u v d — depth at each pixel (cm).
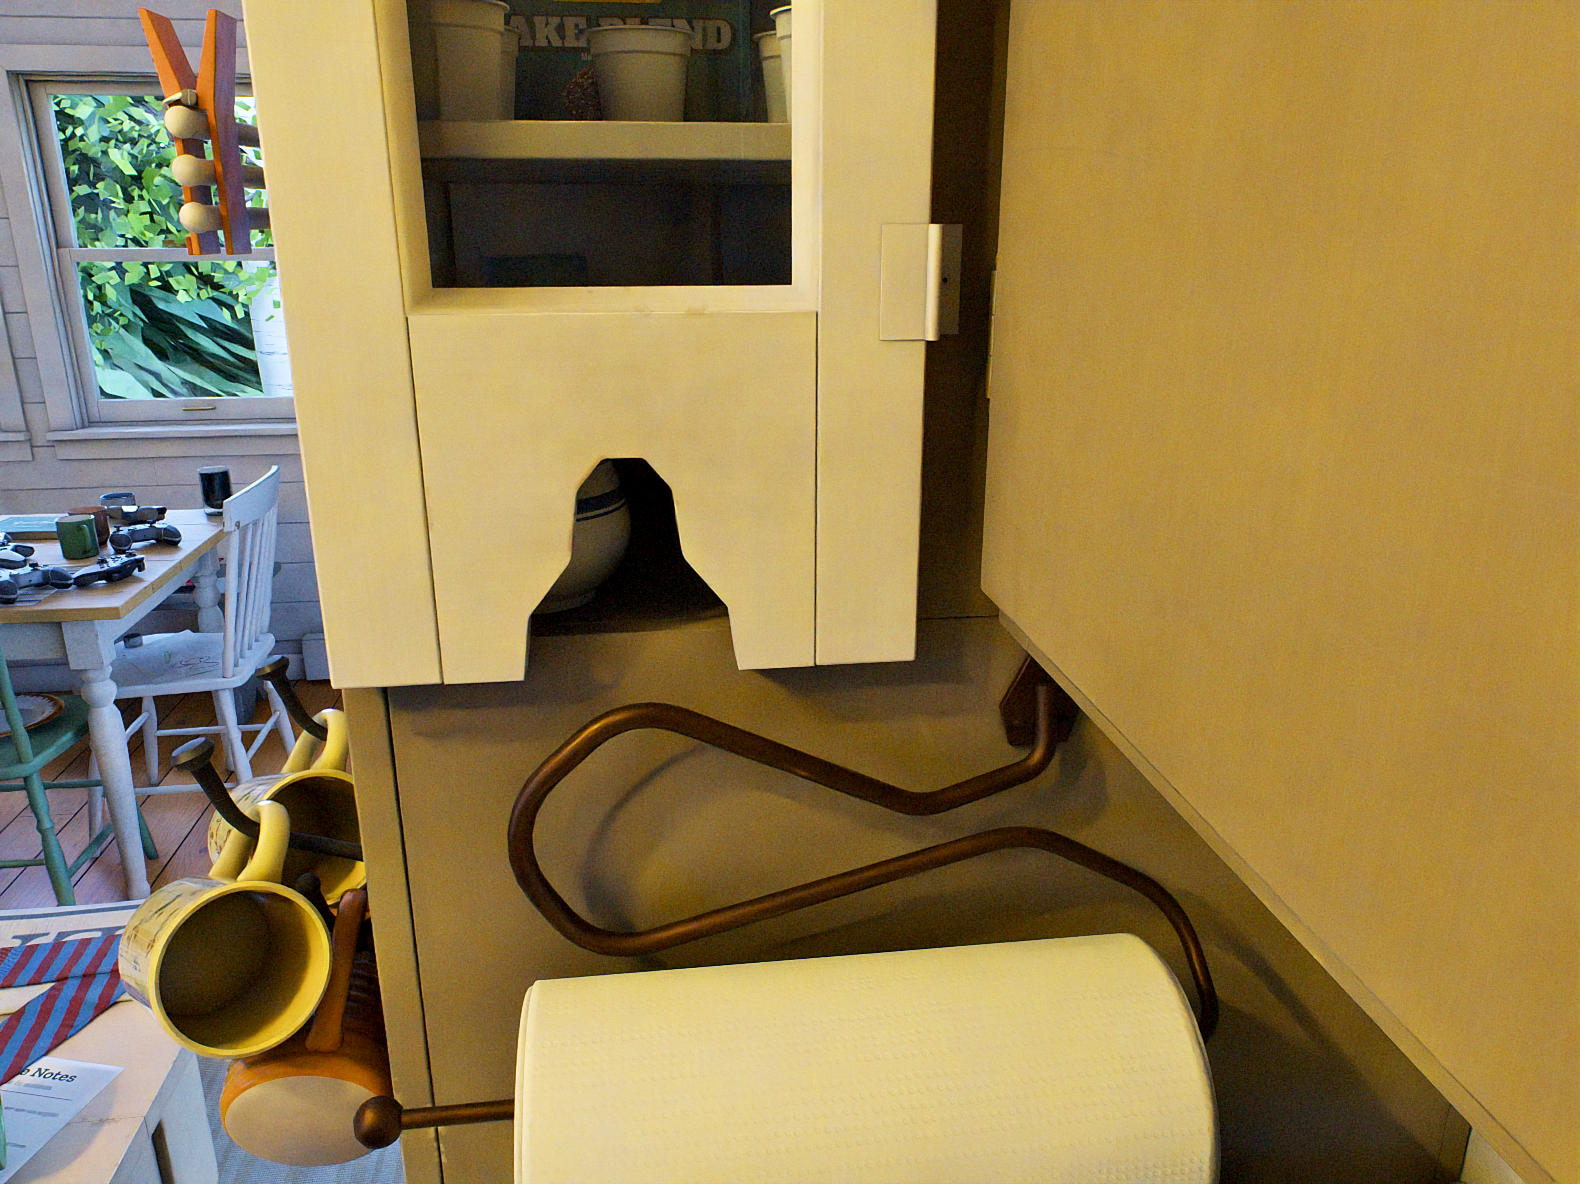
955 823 56.3
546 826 53.5
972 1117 45.8
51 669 398.4
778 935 56.9
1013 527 44.4
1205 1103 46.8
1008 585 45.3
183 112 42.1
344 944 57.4
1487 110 19.2
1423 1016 21.8
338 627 47.2
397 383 44.6
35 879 286.0
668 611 53.9
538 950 55.4
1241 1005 62.1
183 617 400.3
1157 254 31.4
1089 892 58.6
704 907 55.9
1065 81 37.3
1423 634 21.3
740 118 63.9
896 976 50.0
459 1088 57.2
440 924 54.3
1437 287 20.6
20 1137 84.4
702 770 53.7
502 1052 56.9
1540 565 18.5
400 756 51.5
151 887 282.5
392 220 42.8
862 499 48.5
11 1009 97.7
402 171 42.5
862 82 43.5
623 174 59.8
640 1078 45.5
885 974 50.2
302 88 41.1
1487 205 19.3
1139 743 33.9
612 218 76.3
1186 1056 47.6
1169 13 30.1
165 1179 97.4
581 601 54.7
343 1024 58.2
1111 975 50.2
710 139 45.9
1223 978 61.4
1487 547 19.6
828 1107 45.4
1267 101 25.7
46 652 255.1
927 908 57.6
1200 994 53.9
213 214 44.1
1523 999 19.3
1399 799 22.2
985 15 45.4
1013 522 44.4
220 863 60.0
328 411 44.6
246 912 61.9
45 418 375.1
